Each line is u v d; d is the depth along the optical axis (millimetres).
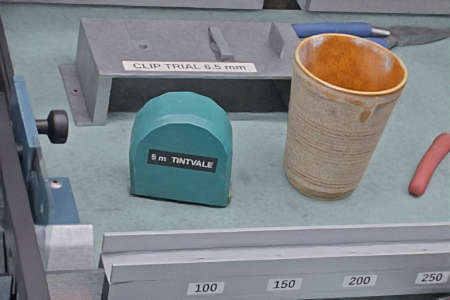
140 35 920
